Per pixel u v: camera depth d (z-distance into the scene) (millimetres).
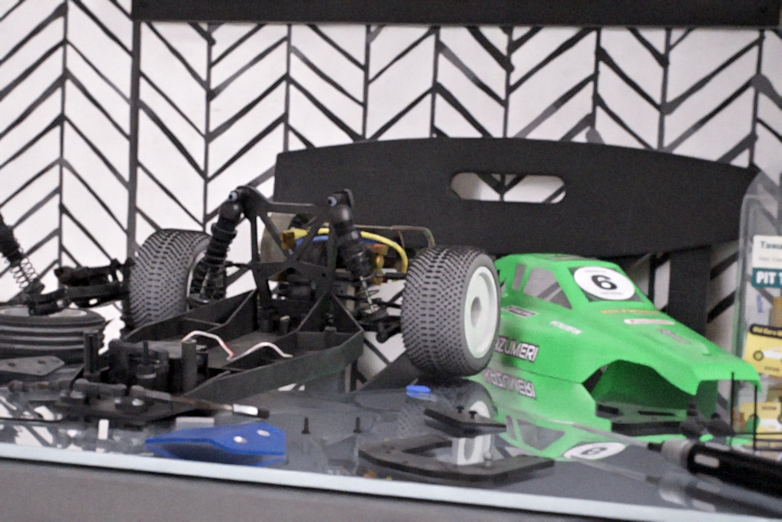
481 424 721
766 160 1251
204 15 1356
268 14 1339
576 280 974
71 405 728
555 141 1228
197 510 606
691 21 1239
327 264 905
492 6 1283
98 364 762
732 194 1176
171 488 608
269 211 917
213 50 1378
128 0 1397
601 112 1286
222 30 1374
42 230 1443
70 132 1425
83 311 966
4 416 692
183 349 732
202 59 1382
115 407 707
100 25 1407
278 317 956
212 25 1377
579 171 1220
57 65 1423
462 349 870
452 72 1318
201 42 1381
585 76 1287
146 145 1405
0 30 1437
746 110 1252
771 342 911
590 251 1211
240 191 914
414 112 1331
